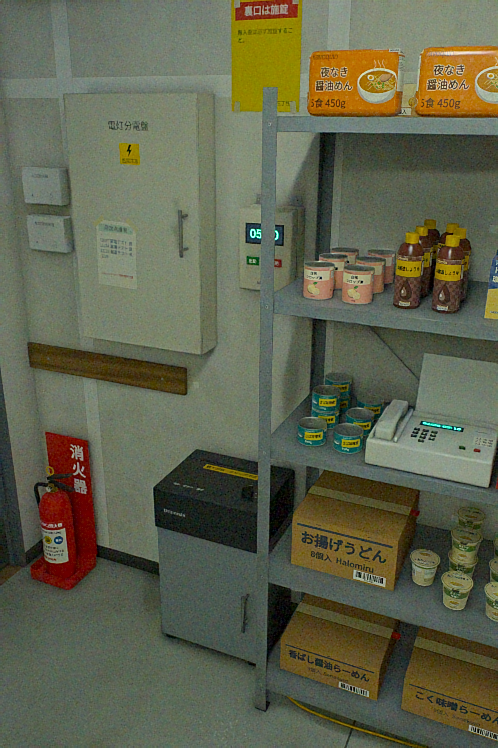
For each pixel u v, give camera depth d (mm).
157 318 2204
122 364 2452
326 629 2126
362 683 2020
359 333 2065
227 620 2268
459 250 1513
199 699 2169
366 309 1589
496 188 1779
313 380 2175
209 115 1994
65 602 2595
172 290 2146
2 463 2637
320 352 2135
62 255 2427
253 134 1997
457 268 1519
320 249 2025
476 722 1899
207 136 2002
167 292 2156
